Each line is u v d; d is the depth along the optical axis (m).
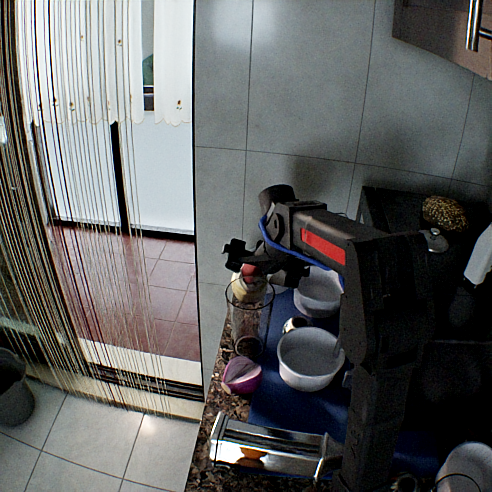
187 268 2.443
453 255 0.624
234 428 0.577
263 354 0.772
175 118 2.083
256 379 0.662
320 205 0.545
